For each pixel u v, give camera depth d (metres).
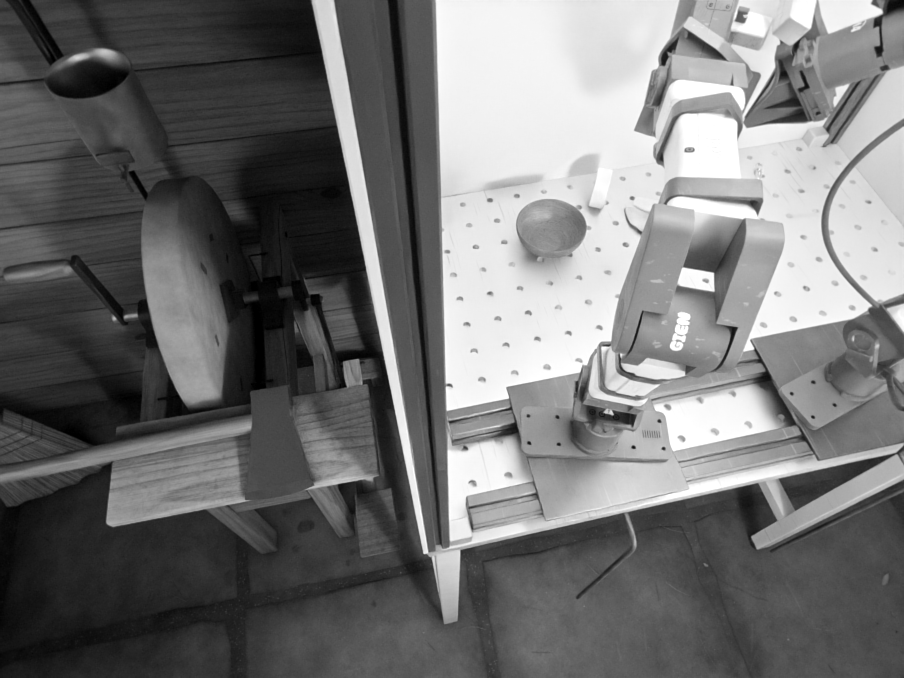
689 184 0.448
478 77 0.923
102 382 1.824
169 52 1.030
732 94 0.510
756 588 1.637
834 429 0.835
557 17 0.870
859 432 0.833
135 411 1.898
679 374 0.523
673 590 1.633
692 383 0.877
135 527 1.713
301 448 0.937
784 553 1.685
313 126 1.205
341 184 1.345
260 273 1.544
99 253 1.383
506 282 1.020
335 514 1.500
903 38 0.602
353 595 1.620
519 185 1.138
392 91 0.209
